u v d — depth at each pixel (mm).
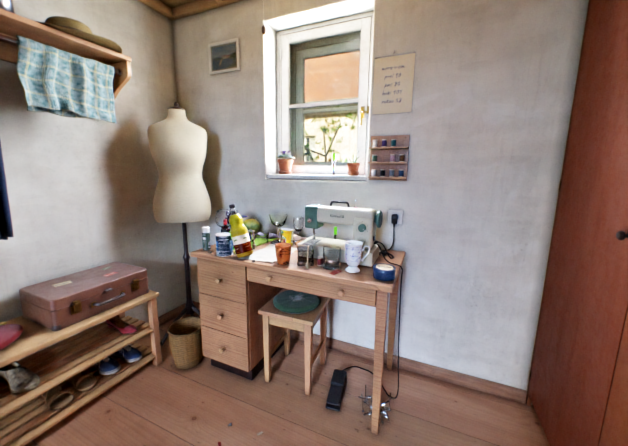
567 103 1216
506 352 1457
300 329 1446
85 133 1587
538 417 1278
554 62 1213
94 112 1373
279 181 1862
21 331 1193
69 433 1257
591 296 950
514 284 1397
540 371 1297
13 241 1346
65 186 1520
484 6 1283
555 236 1258
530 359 1417
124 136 1786
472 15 1306
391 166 1547
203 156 1826
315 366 1704
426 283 1571
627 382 755
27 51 1129
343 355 1808
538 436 1268
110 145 1714
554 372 1164
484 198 1395
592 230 976
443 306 1551
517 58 1262
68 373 1288
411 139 1493
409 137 1489
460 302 1512
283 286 1344
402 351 1687
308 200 1795
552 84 1227
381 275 1158
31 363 1351
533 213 1322
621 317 798
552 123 1246
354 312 1779
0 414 1072
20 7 1307
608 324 851
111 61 1466
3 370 1270
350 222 1373
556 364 1152
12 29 1136
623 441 752
